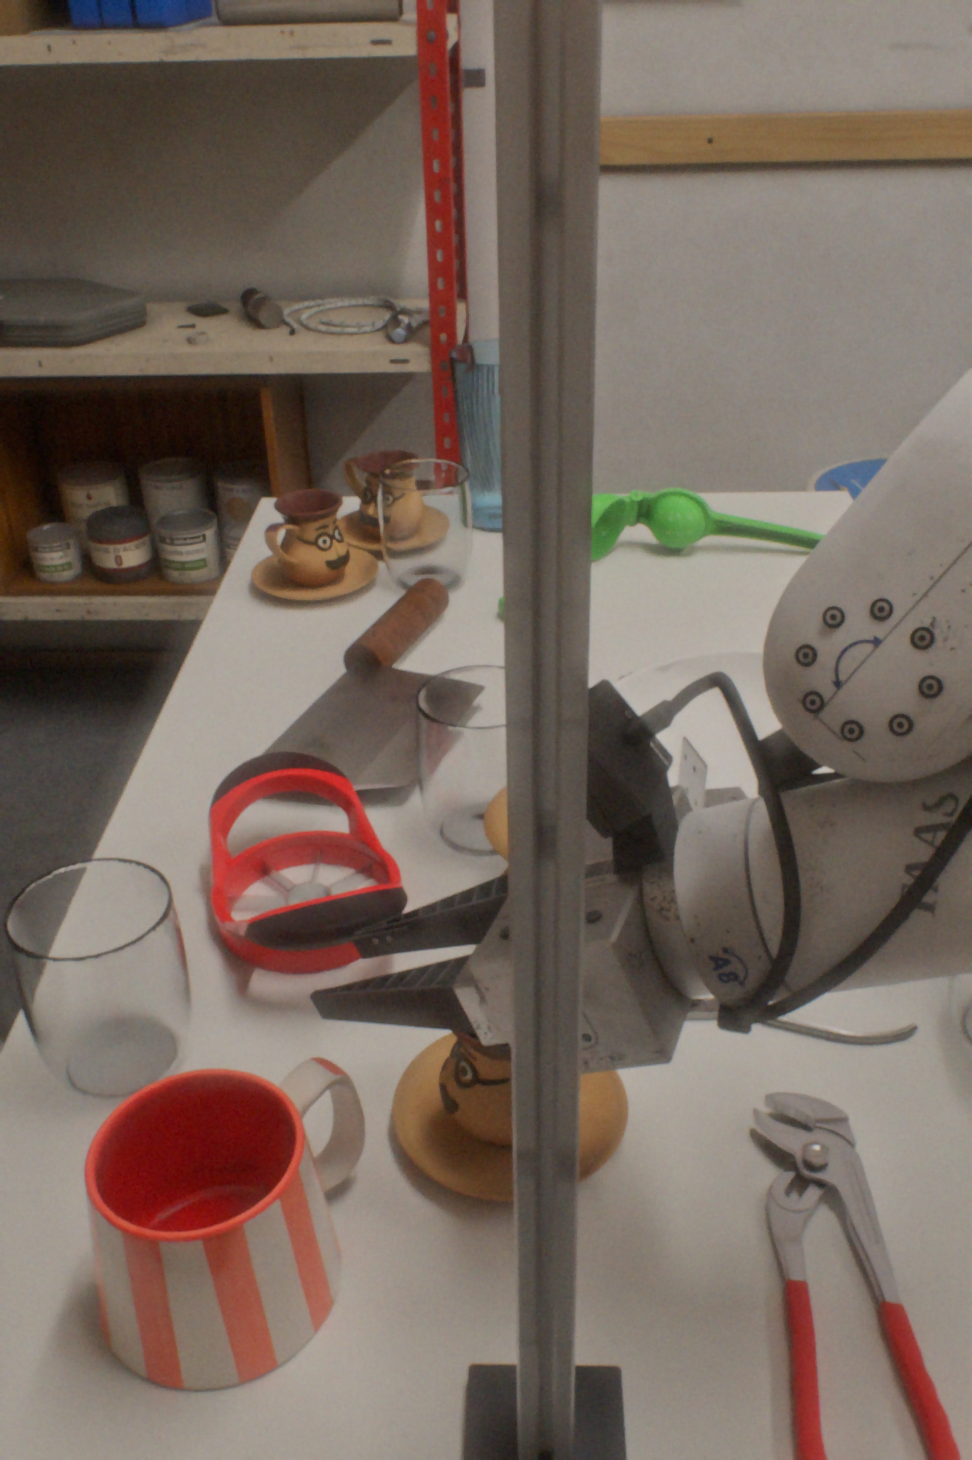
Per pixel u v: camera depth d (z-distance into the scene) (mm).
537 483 292
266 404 1961
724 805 495
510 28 242
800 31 1944
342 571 1153
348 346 1911
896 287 2126
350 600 1141
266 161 2071
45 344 1942
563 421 280
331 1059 676
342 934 676
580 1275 564
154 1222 585
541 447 288
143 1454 502
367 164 2067
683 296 2149
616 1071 645
